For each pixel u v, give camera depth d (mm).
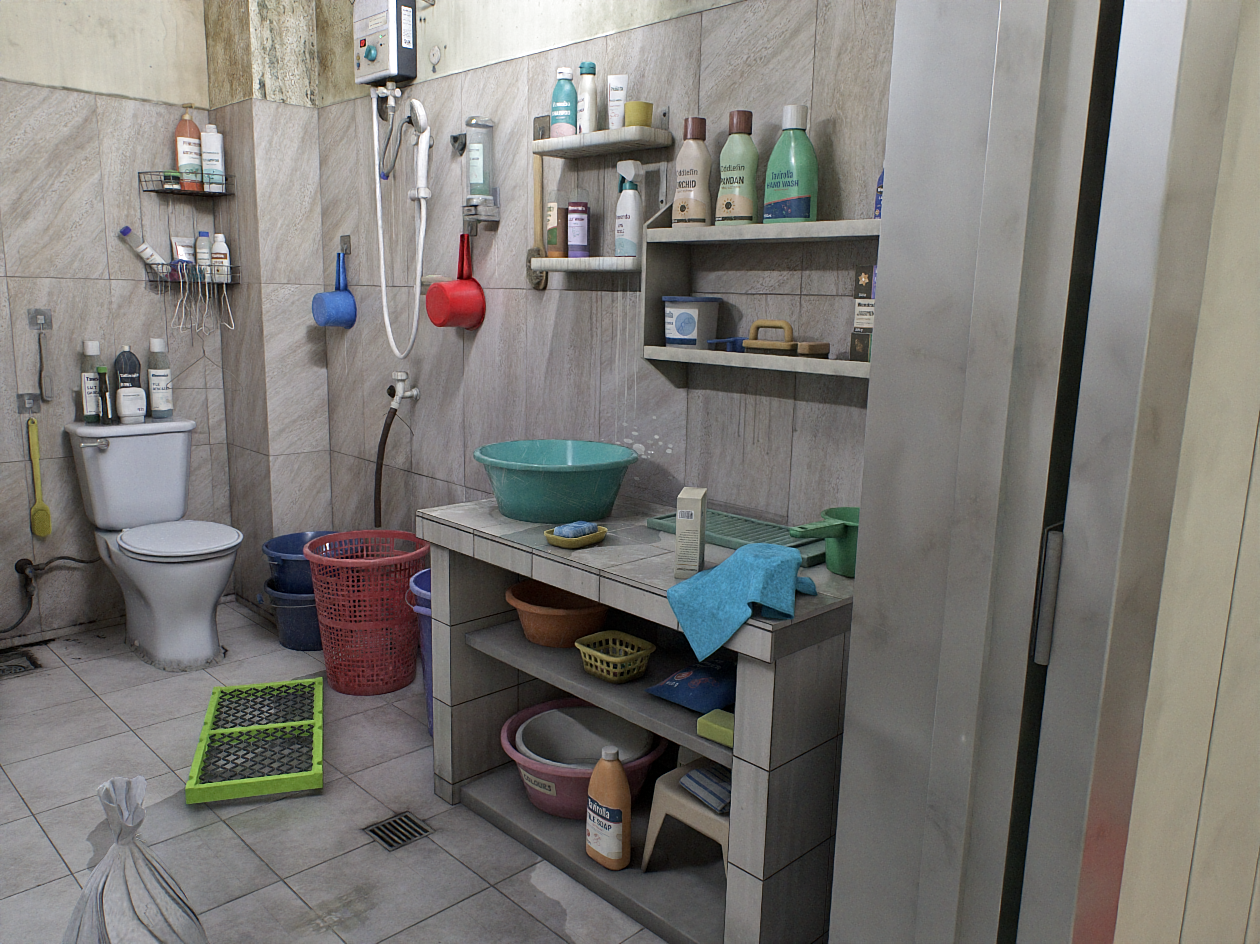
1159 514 542
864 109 1827
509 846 2144
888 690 654
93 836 2143
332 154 3277
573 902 1953
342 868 2048
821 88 1888
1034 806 586
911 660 639
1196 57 483
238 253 3371
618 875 1972
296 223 3324
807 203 1834
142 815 1225
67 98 3109
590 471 2071
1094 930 586
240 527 3646
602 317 2413
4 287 3068
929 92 583
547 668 2051
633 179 2174
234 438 3587
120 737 2613
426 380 3023
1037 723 615
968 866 626
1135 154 501
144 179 3305
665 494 2327
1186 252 510
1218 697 637
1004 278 555
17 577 3220
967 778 609
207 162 3297
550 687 2476
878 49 1792
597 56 2318
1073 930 572
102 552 3214
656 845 2083
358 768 2476
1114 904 594
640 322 2319
